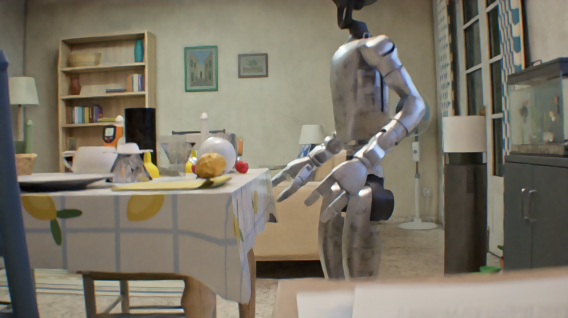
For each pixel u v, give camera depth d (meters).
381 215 1.535
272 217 1.853
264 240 3.380
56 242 0.932
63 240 0.932
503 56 3.273
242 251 0.945
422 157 5.664
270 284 3.354
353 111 1.585
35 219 0.936
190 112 5.751
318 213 3.357
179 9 5.720
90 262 0.925
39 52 5.803
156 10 5.731
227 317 2.699
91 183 1.100
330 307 0.285
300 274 3.599
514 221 2.444
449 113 4.727
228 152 1.429
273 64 5.698
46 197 0.935
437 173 5.662
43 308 2.792
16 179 0.651
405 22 5.623
